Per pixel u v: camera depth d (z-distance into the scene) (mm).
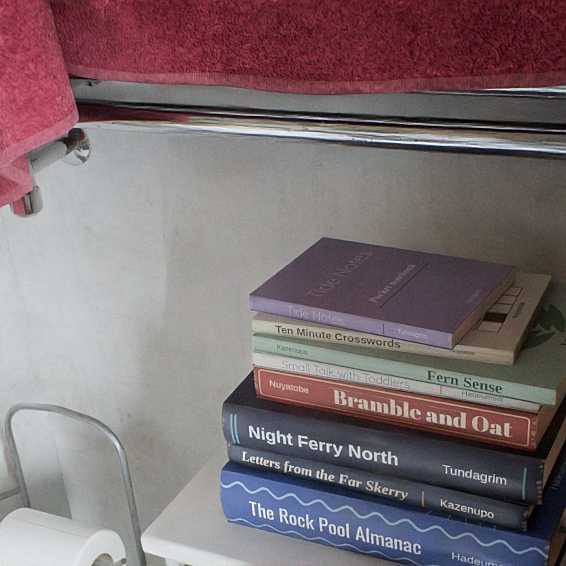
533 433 677
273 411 759
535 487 682
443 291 724
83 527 990
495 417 685
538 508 724
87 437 1170
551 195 779
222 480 806
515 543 709
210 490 870
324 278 761
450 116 785
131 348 1066
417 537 741
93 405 1138
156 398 1086
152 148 927
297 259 793
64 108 746
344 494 763
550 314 727
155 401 1089
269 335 746
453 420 702
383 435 722
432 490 725
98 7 754
